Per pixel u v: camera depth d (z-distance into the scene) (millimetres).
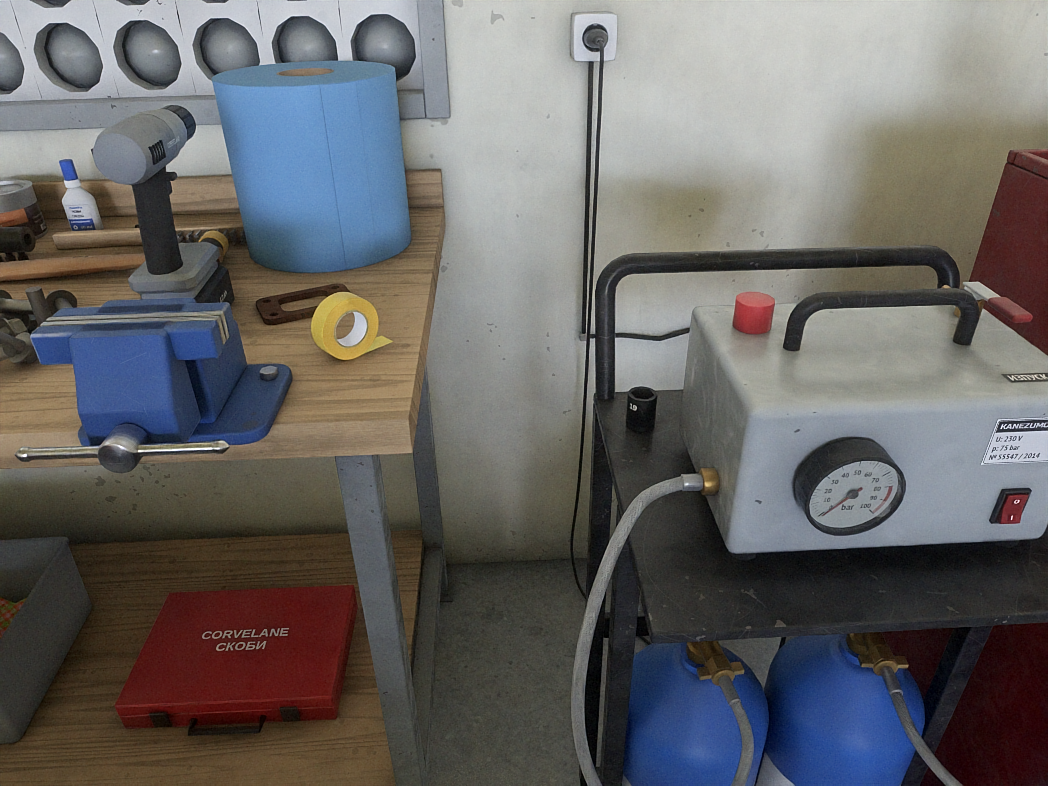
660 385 1503
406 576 1463
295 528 1650
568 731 1353
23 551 1324
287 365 783
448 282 1364
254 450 700
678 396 810
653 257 768
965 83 1225
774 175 1291
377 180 988
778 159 1276
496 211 1300
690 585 570
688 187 1294
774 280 1394
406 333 844
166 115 800
